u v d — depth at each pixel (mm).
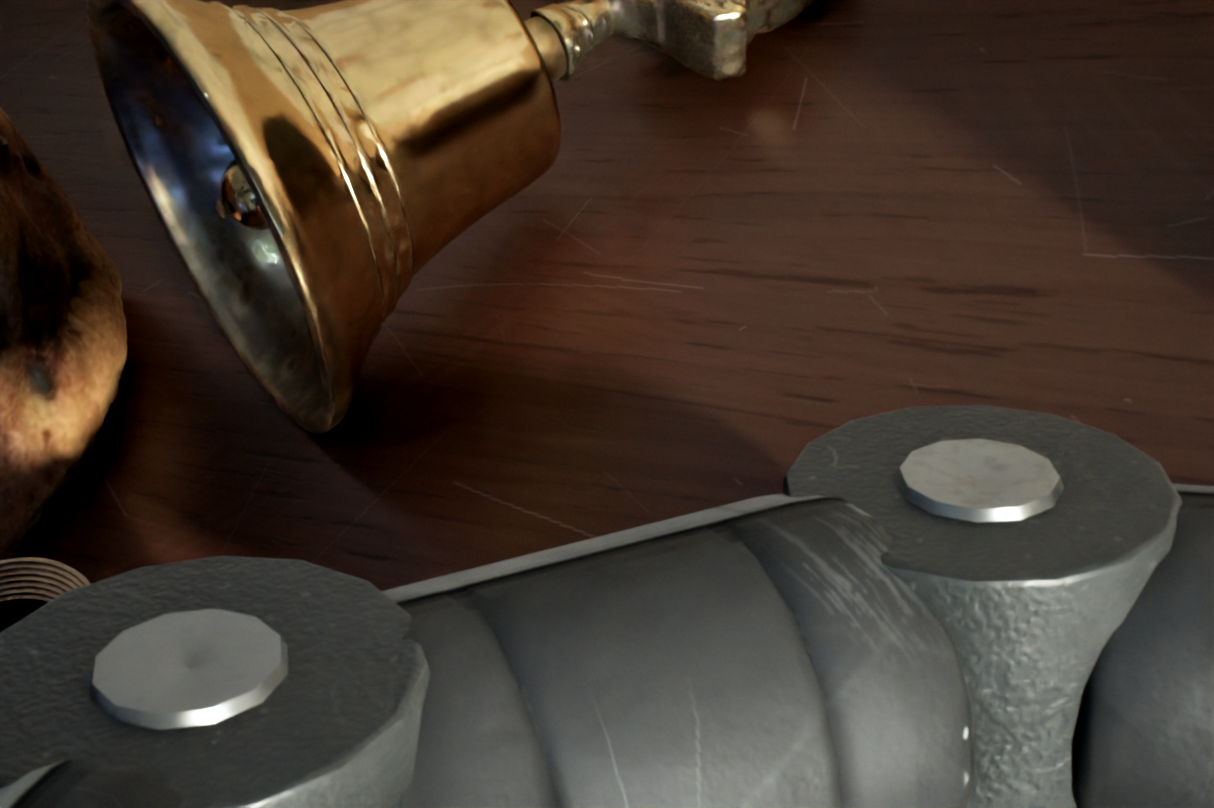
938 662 71
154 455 317
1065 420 82
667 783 67
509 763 66
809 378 252
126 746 63
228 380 320
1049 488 75
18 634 70
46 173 326
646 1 296
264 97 254
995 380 236
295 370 305
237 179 280
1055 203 250
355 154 262
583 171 308
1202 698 71
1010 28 278
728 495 246
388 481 282
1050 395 230
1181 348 225
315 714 64
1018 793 75
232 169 281
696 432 256
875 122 279
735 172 288
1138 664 72
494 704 67
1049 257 245
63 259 318
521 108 279
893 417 83
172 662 67
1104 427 223
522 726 67
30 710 66
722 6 288
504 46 277
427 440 284
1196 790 72
